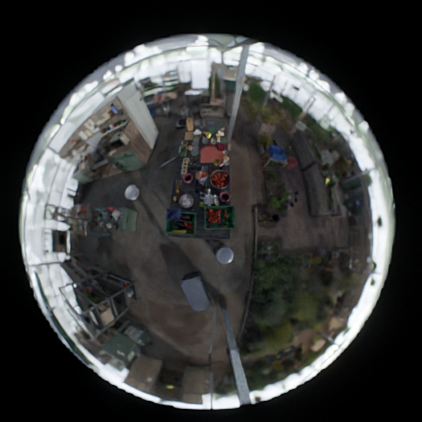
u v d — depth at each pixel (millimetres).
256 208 2251
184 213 1420
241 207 2295
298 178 2387
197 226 1476
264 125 1931
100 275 1668
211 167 1581
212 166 1552
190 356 1723
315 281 1988
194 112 2721
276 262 2064
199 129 1702
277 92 2202
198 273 2016
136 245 2220
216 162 1577
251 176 2384
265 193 2325
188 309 2026
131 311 1977
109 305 1090
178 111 2795
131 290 1888
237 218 2268
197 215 1494
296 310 1673
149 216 2297
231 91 2969
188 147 1582
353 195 1801
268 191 2312
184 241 2224
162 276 2133
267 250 2126
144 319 1954
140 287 2091
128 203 2346
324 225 2204
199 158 1605
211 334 1903
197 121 1738
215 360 1673
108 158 1628
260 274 1984
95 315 655
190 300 1739
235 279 2112
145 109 1458
